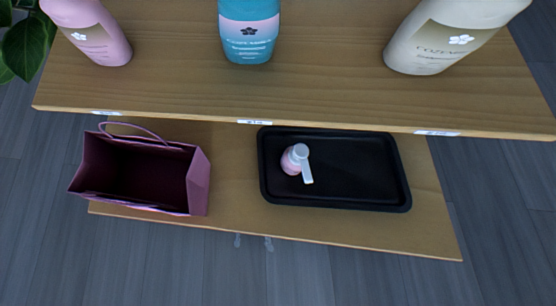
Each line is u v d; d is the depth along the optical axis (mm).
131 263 995
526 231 877
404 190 526
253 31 336
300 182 576
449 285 846
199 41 447
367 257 906
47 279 1010
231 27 337
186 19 471
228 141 639
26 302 987
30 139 1275
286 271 920
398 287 861
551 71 1080
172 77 424
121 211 604
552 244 854
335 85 381
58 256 1039
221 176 607
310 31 425
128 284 968
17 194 1168
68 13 327
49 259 1039
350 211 543
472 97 349
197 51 439
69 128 1271
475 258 866
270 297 896
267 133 625
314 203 538
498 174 955
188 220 577
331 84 383
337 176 571
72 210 1107
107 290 969
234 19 323
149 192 613
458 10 265
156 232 1028
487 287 832
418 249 502
